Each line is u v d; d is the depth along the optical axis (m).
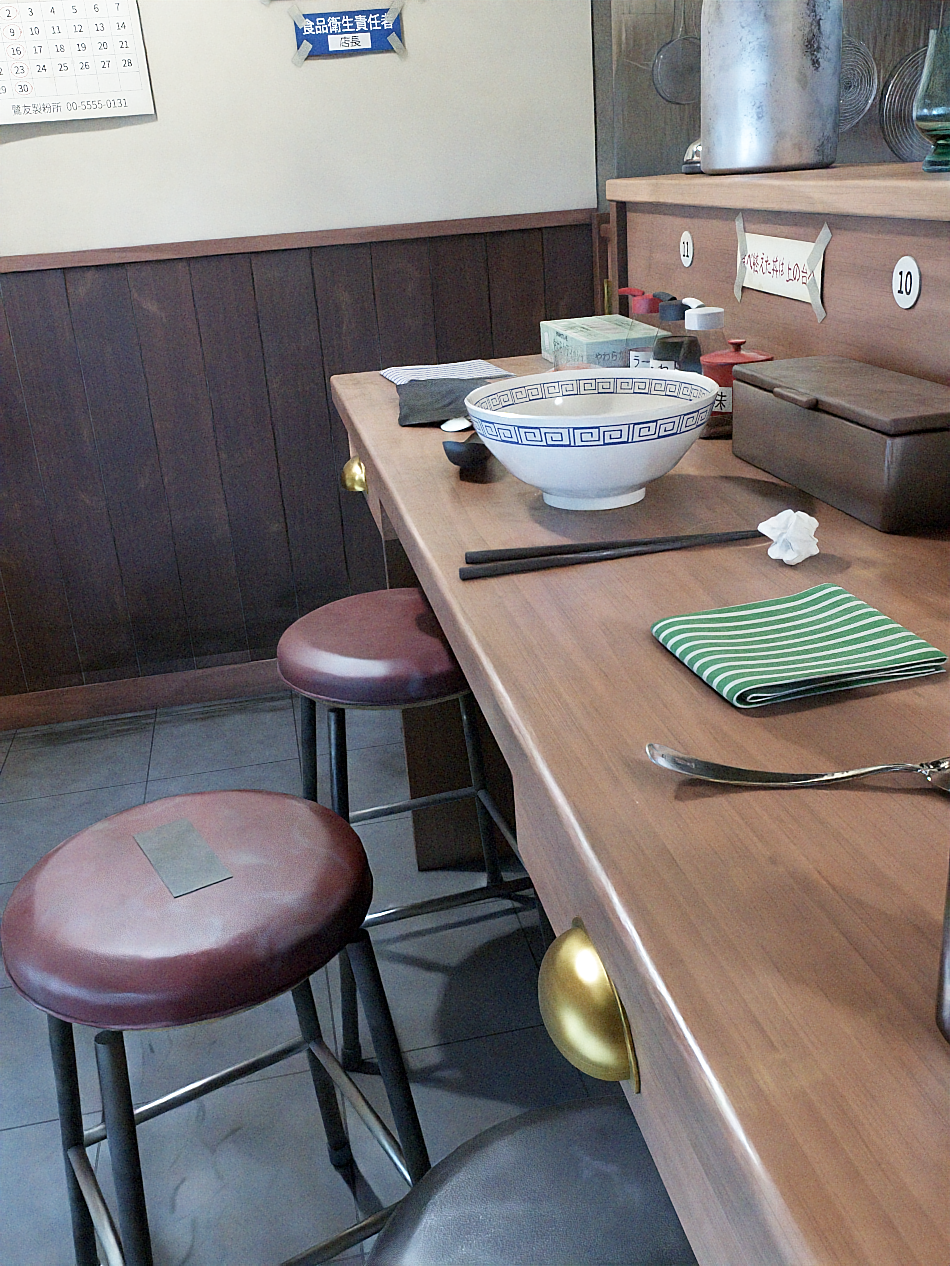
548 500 0.973
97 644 2.570
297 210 2.340
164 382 2.405
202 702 2.663
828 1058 0.371
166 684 2.630
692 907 0.449
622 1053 0.492
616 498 0.949
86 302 2.323
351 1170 1.389
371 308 2.434
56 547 2.480
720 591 0.762
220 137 2.266
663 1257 0.619
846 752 0.553
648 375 1.031
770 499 0.949
